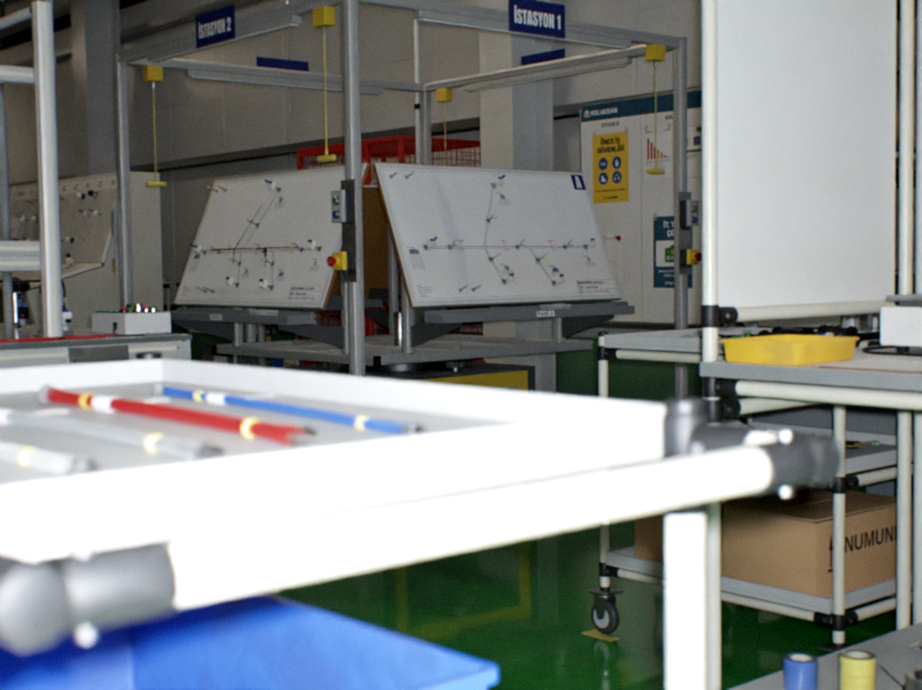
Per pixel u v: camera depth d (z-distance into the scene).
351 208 4.864
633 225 7.960
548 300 5.686
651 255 7.864
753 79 2.502
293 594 4.373
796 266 2.614
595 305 5.857
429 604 4.219
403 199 5.368
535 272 5.696
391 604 4.226
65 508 0.666
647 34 5.894
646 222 7.881
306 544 0.598
